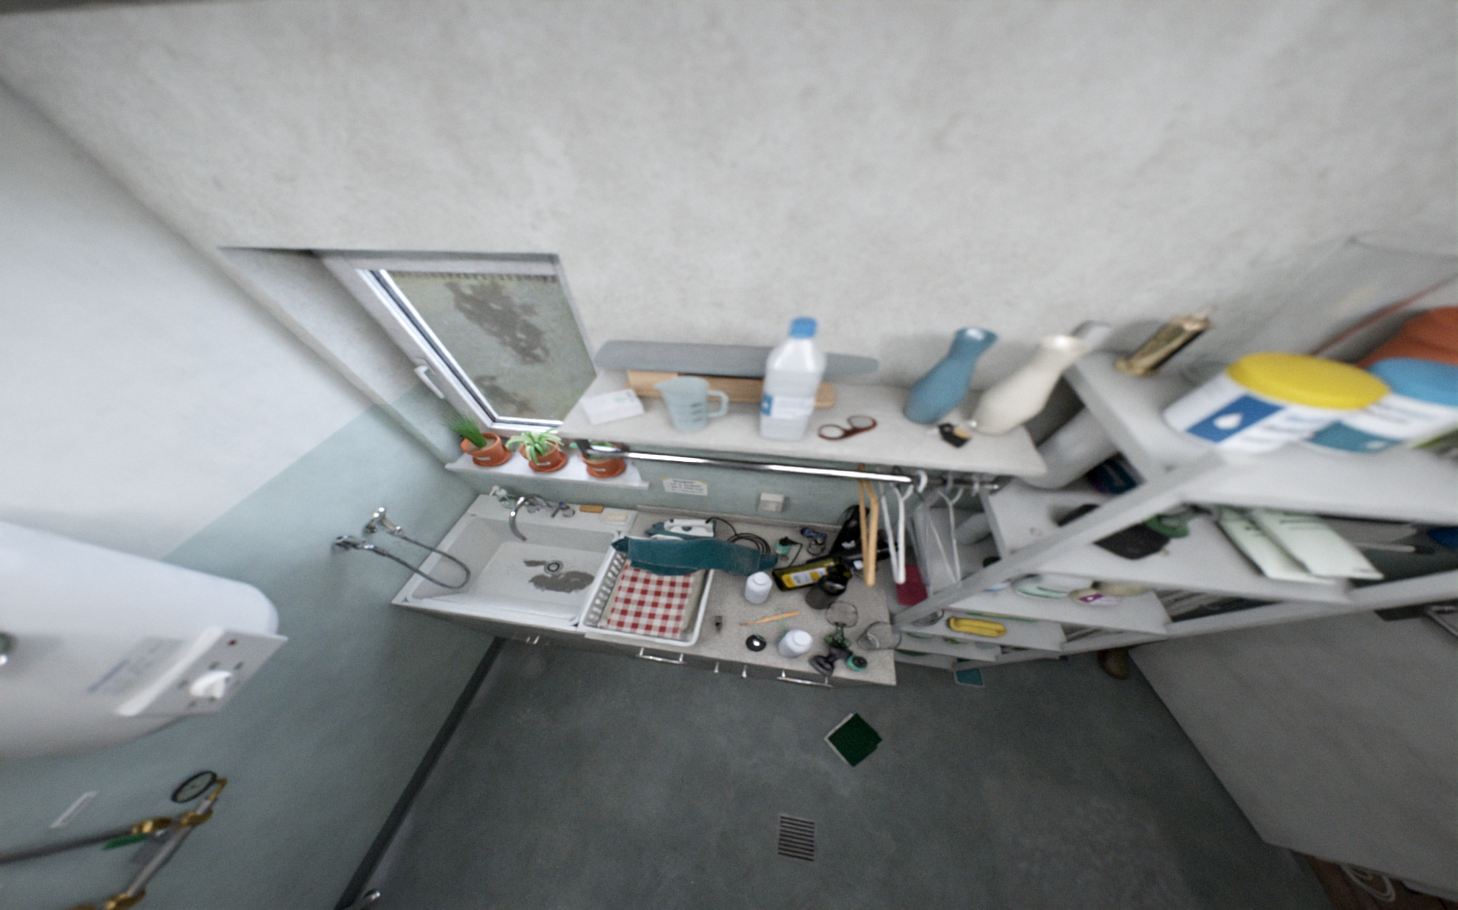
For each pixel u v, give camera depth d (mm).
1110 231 529
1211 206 491
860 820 1500
